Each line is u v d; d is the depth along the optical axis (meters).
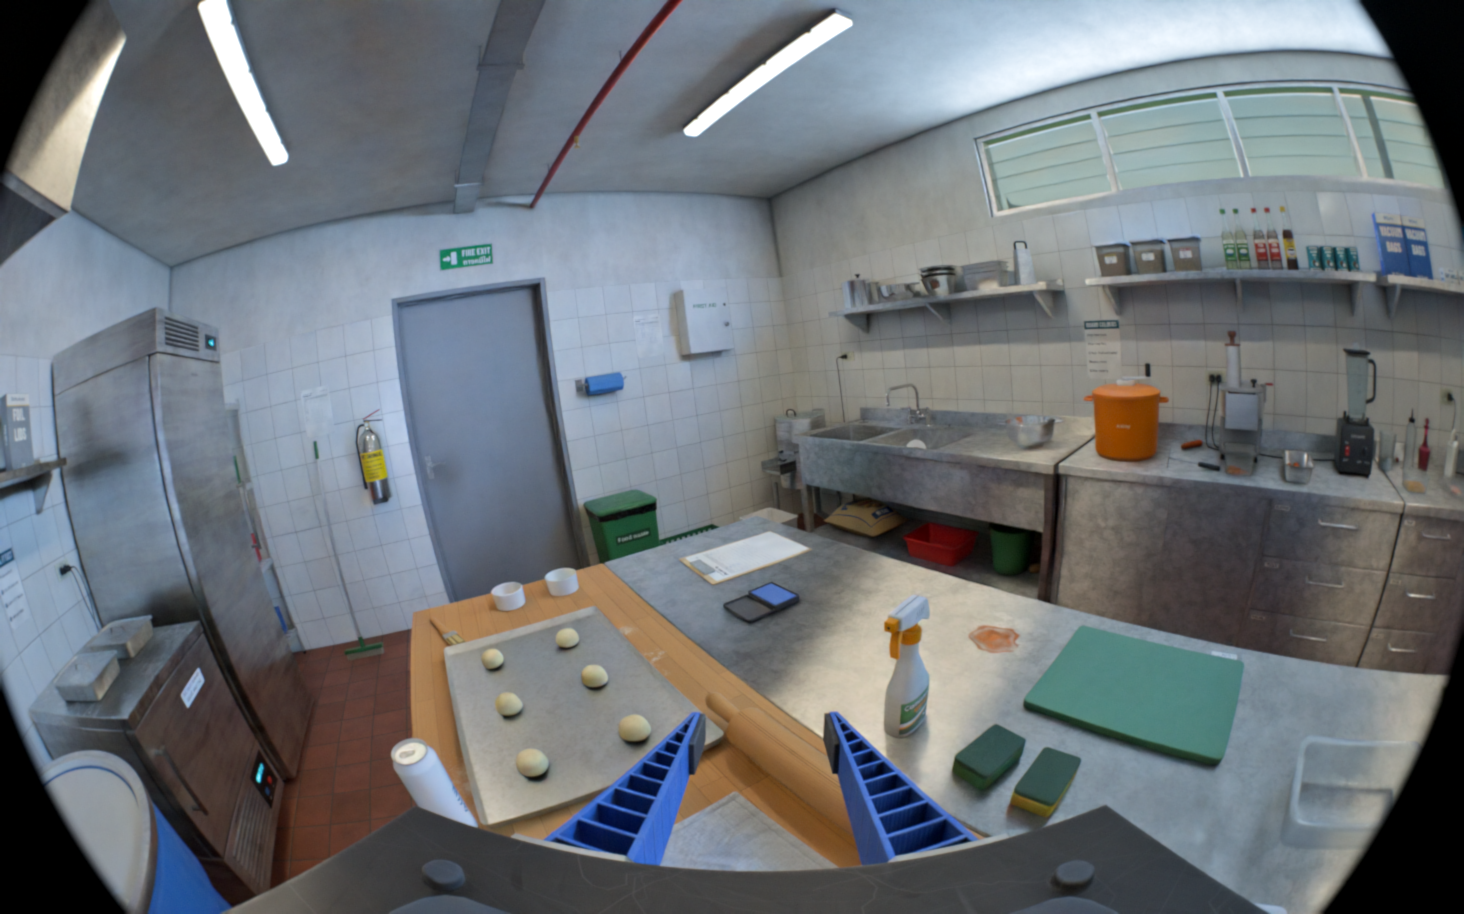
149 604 0.867
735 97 2.054
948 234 2.734
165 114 0.612
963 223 2.622
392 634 2.683
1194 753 0.348
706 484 3.911
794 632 1.009
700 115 2.278
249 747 0.954
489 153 2.261
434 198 2.633
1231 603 1.123
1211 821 0.236
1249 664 0.434
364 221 2.473
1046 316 2.313
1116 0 0.935
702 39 1.596
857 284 3.162
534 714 0.785
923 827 0.078
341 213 2.306
